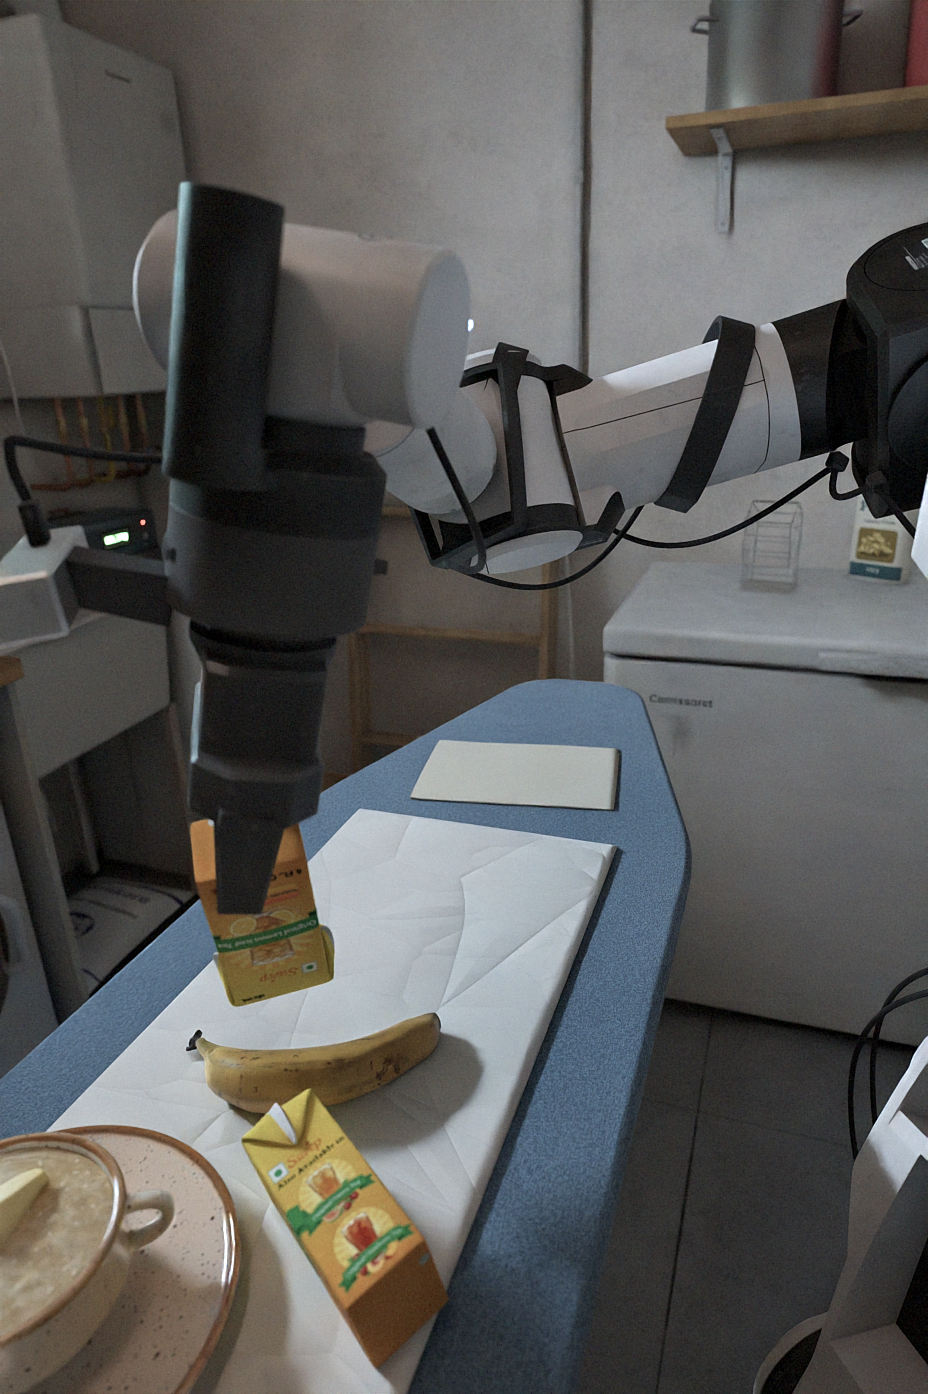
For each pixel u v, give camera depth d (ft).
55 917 5.398
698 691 5.384
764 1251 4.620
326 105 6.930
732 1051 5.939
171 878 8.194
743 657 5.206
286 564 1.139
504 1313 1.325
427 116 6.716
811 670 5.193
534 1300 1.341
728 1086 5.659
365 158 6.972
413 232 7.048
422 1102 1.692
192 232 0.944
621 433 1.859
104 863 8.484
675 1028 6.159
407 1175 1.541
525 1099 1.704
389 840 2.618
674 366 1.852
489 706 3.620
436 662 8.352
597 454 1.872
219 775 1.179
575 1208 1.483
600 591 7.575
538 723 3.436
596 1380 4.069
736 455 1.859
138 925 7.222
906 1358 1.911
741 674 5.258
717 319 1.878
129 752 7.904
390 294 1.023
